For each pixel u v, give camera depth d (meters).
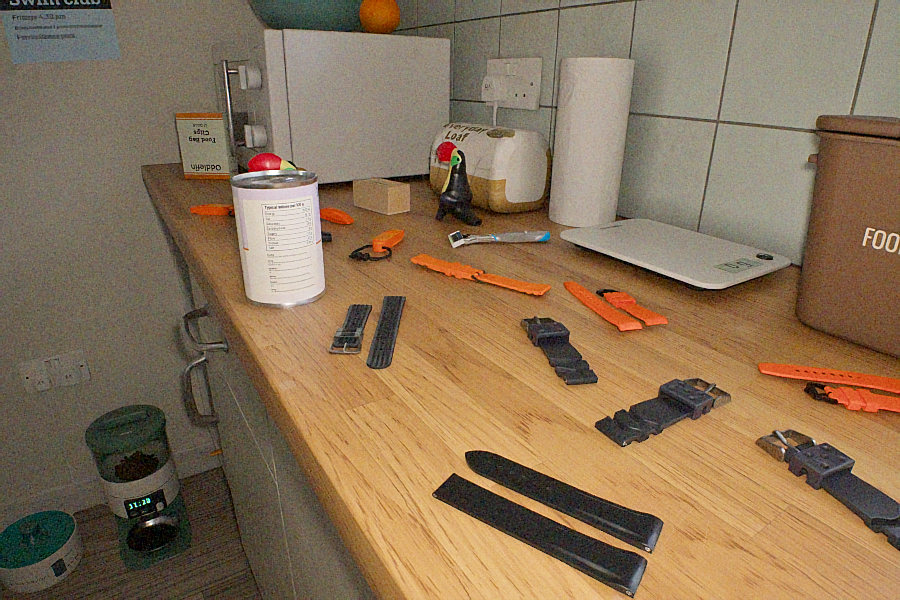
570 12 0.814
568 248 0.655
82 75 1.109
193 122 1.022
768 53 0.586
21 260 1.157
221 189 0.965
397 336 0.422
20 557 1.151
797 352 0.407
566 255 0.628
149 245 1.301
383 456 0.287
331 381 0.357
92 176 1.184
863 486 0.258
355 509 0.250
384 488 0.264
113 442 1.205
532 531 0.236
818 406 0.337
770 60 0.586
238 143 0.980
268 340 0.410
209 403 1.507
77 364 1.286
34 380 1.219
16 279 1.163
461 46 1.063
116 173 1.210
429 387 0.353
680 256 0.575
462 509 0.249
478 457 0.283
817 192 0.417
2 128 1.060
